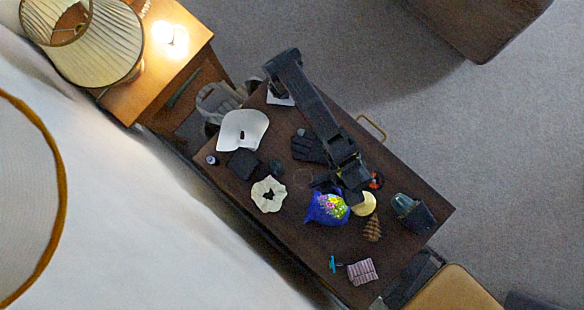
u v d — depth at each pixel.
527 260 1.925
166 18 1.478
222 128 1.461
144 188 1.052
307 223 1.433
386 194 1.427
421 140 1.995
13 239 0.212
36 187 0.221
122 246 0.664
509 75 2.000
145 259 0.690
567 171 1.949
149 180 1.162
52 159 0.233
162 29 1.367
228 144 1.449
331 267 1.381
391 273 1.405
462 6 1.656
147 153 1.468
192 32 1.469
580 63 1.988
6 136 0.216
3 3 1.372
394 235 1.415
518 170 1.961
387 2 2.061
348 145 1.004
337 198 1.356
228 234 1.364
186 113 1.873
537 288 1.912
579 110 1.970
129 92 1.462
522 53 2.006
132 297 0.554
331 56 2.052
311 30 2.068
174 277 0.719
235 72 2.070
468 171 1.972
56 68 1.253
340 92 2.035
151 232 0.821
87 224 0.634
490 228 1.945
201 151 1.472
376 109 2.019
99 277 0.533
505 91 1.995
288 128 1.464
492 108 1.991
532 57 2.002
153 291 0.615
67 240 0.549
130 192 0.935
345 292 1.407
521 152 1.967
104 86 1.239
